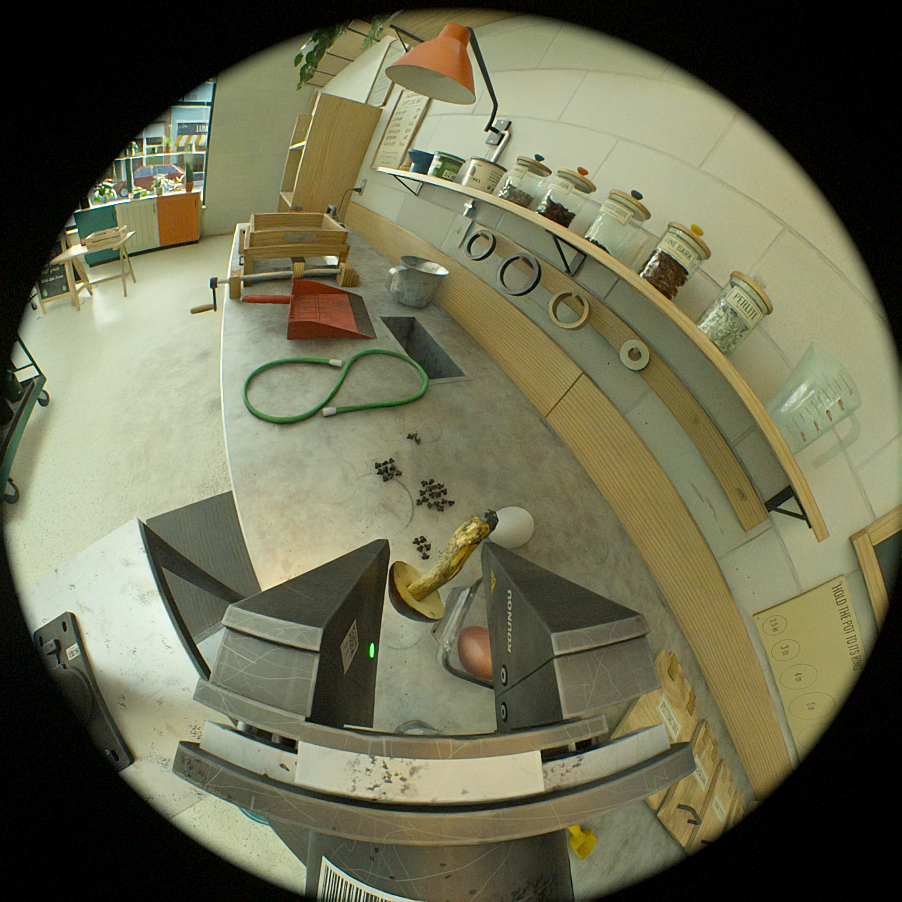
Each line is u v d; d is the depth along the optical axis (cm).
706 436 40.6
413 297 76.5
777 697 24.6
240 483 33.0
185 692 14.1
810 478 24.3
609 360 55.1
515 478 54.3
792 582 27.3
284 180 126.2
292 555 31.4
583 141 33.4
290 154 108.3
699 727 31.3
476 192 46.2
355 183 111.3
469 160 57.7
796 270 16.8
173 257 184.8
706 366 38.3
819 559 22.4
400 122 67.6
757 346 28.5
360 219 112.0
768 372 28.1
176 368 123.1
